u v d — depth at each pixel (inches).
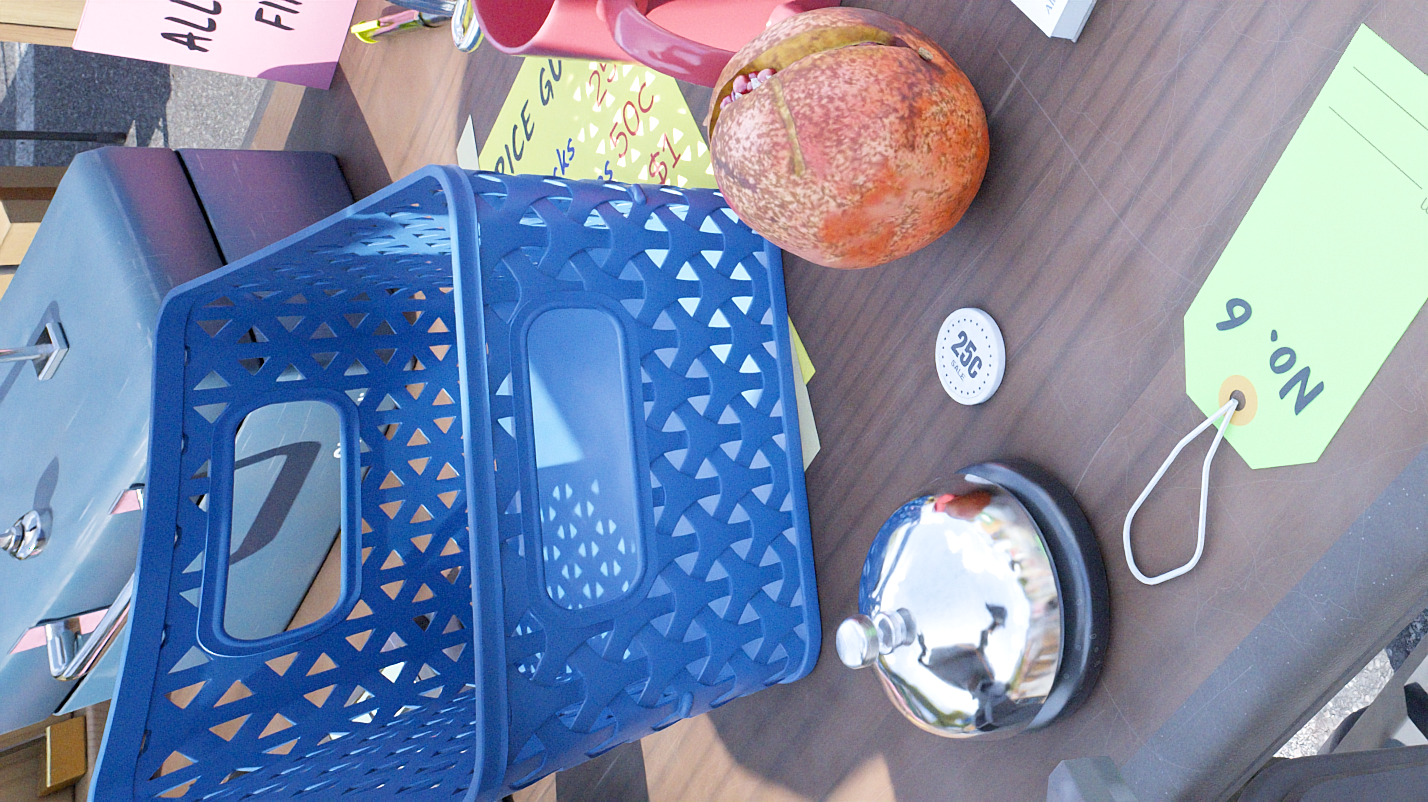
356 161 29.51
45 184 136.26
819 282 18.65
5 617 26.74
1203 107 14.43
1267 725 13.93
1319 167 13.43
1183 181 14.58
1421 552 12.72
